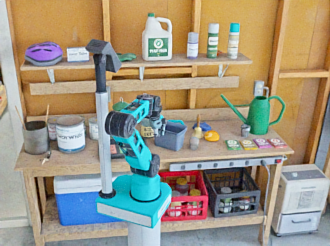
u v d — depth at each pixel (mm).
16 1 2371
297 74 2785
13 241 2849
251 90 2884
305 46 2790
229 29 2434
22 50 2509
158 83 2634
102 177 1822
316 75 2812
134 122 1491
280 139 2552
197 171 2856
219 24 2625
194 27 2521
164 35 2350
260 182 3174
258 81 2728
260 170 3119
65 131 2268
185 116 2773
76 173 2321
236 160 2416
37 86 2518
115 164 2258
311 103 3012
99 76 1598
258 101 2534
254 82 2746
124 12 2498
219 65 2657
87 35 2529
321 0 2653
